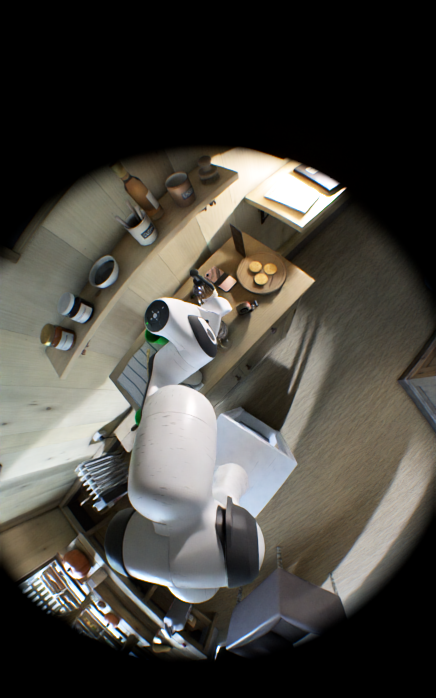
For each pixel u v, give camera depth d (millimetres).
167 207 493
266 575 1616
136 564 198
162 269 784
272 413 1593
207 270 839
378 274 1263
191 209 470
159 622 1369
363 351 1356
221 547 191
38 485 1340
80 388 992
